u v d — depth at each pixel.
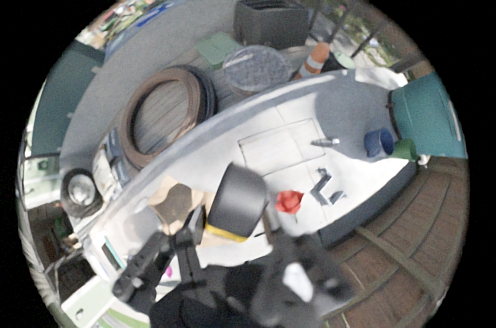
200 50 0.661
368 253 0.958
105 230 0.487
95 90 0.440
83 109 0.469
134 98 0.711
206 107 0.798
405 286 0.330
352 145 0.321
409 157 0.191
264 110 0.332
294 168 0.353
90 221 0.854
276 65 0.419
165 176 0.388
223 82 0.780
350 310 0.579
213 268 0.065
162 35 0.424
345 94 0.290
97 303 1.132
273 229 0.100
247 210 0.101
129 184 0.413
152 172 0.394
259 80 0.442
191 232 0.088
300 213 0.373
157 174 0.393
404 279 0.388
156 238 0.078
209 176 0.378
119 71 0.486
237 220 0.102
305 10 0.245
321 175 0.348
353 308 0.576
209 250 0.422
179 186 0.378
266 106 0.329
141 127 0.891
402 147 0.210
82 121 0.554
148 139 0.903
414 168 1.030
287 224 0.382
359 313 0.495
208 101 0.735
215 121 0.349
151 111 0.859
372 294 0.555
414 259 0.416
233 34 0.666
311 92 0.306
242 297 0.051
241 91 0.471
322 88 0.298
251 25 0.431
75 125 0.498
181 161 0.378
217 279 0.059
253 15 0.335
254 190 0.106
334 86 0.290
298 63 0.692
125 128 0.757
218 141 0.359
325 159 0.339
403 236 0.710
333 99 0.301
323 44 0.289
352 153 0.325
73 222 0.619
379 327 0.248
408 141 0.180
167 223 0.314
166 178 0.385
